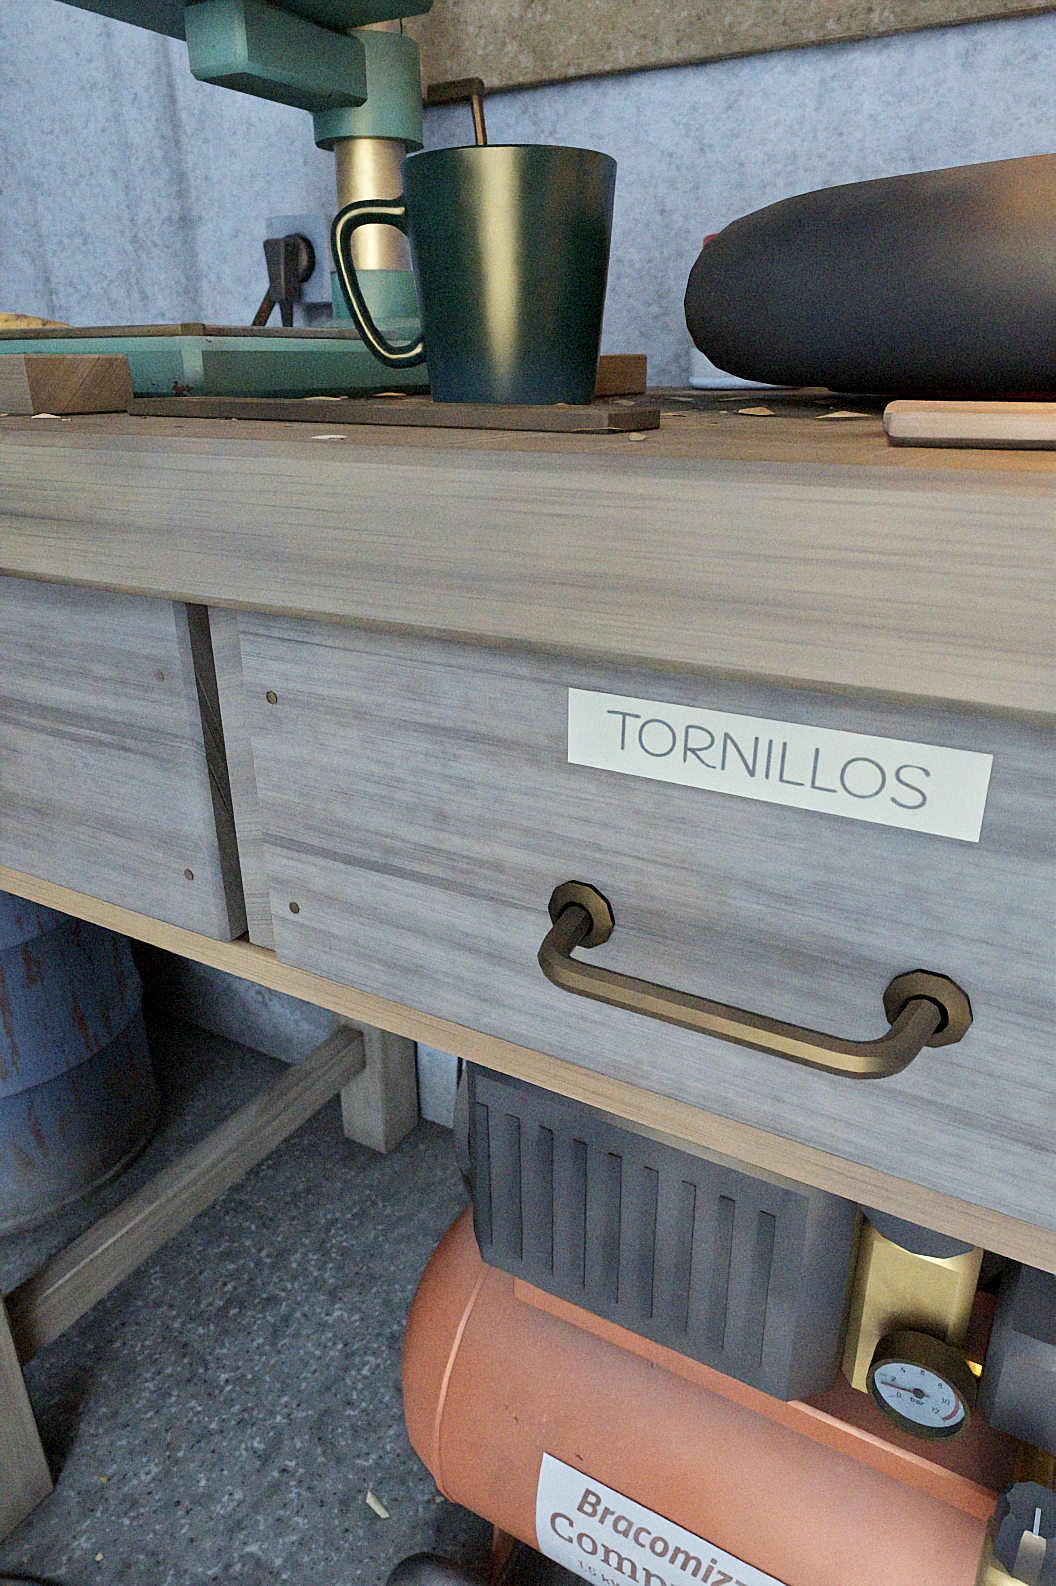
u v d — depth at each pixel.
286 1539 0.859
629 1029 0.319
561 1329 0.686
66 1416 0.960
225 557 0.285
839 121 0.739
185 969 1.494
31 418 0.385
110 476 0.297
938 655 0.200
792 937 0.280
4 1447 0.840
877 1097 0.283
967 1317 0.554
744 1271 0.561
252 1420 0.956
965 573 0.192
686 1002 0.263
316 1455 0.925
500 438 0.273
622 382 0.594
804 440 0.260
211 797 0.386
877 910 0.265
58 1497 0.892
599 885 0.306
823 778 0.260
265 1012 1.431
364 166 0.669
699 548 0.217
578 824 0.303
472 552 0.245
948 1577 0.560
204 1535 0.862
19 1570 0.838
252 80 0.584
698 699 0.270
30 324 0.653
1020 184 0.313
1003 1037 0.260
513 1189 0.631
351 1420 0.955
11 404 0.400
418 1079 1.318
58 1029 1.129
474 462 0.238
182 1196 0.996
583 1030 0.329
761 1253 0.549
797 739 0.260
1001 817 0.242
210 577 0.291
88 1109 1.184
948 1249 0.497
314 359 0.539
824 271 0.356
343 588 0.268
